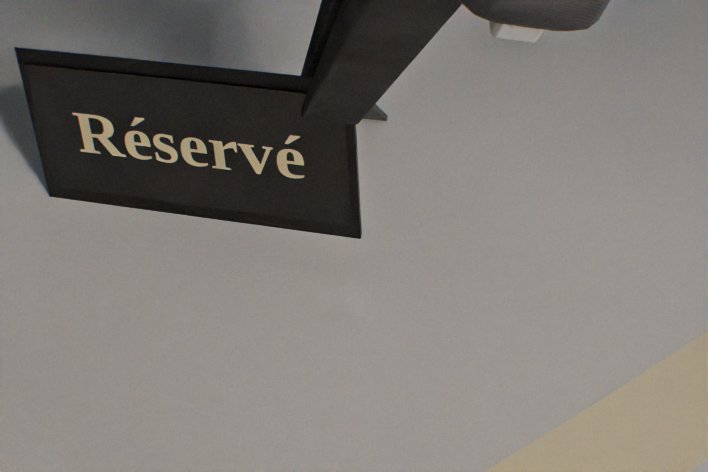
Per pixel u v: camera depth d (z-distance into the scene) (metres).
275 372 0.383
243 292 0.397
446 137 0.410
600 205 0.390
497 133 0.408
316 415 0.375
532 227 0.391
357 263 0.395
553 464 0.356
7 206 0.425
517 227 0.392
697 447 0.352
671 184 0.390
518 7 0.227
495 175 0.401
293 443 0.372
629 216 0.387
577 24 0.233
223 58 0.438
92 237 0.415
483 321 0.380
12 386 0.395
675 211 0.385
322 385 0.379
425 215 0.399
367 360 0.380
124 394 0.388
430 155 0.408
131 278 0.405
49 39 0.455
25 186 0.428
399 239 0.396
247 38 0.440
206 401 0.382
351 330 0.385
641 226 0.385
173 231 0.411
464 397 0.370
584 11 0.230
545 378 0.369
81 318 0.402
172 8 0.452
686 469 0.350
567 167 0.398
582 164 0.398
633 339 0.369
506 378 0.371
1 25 0.461
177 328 0.395
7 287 0.411
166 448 0.378
